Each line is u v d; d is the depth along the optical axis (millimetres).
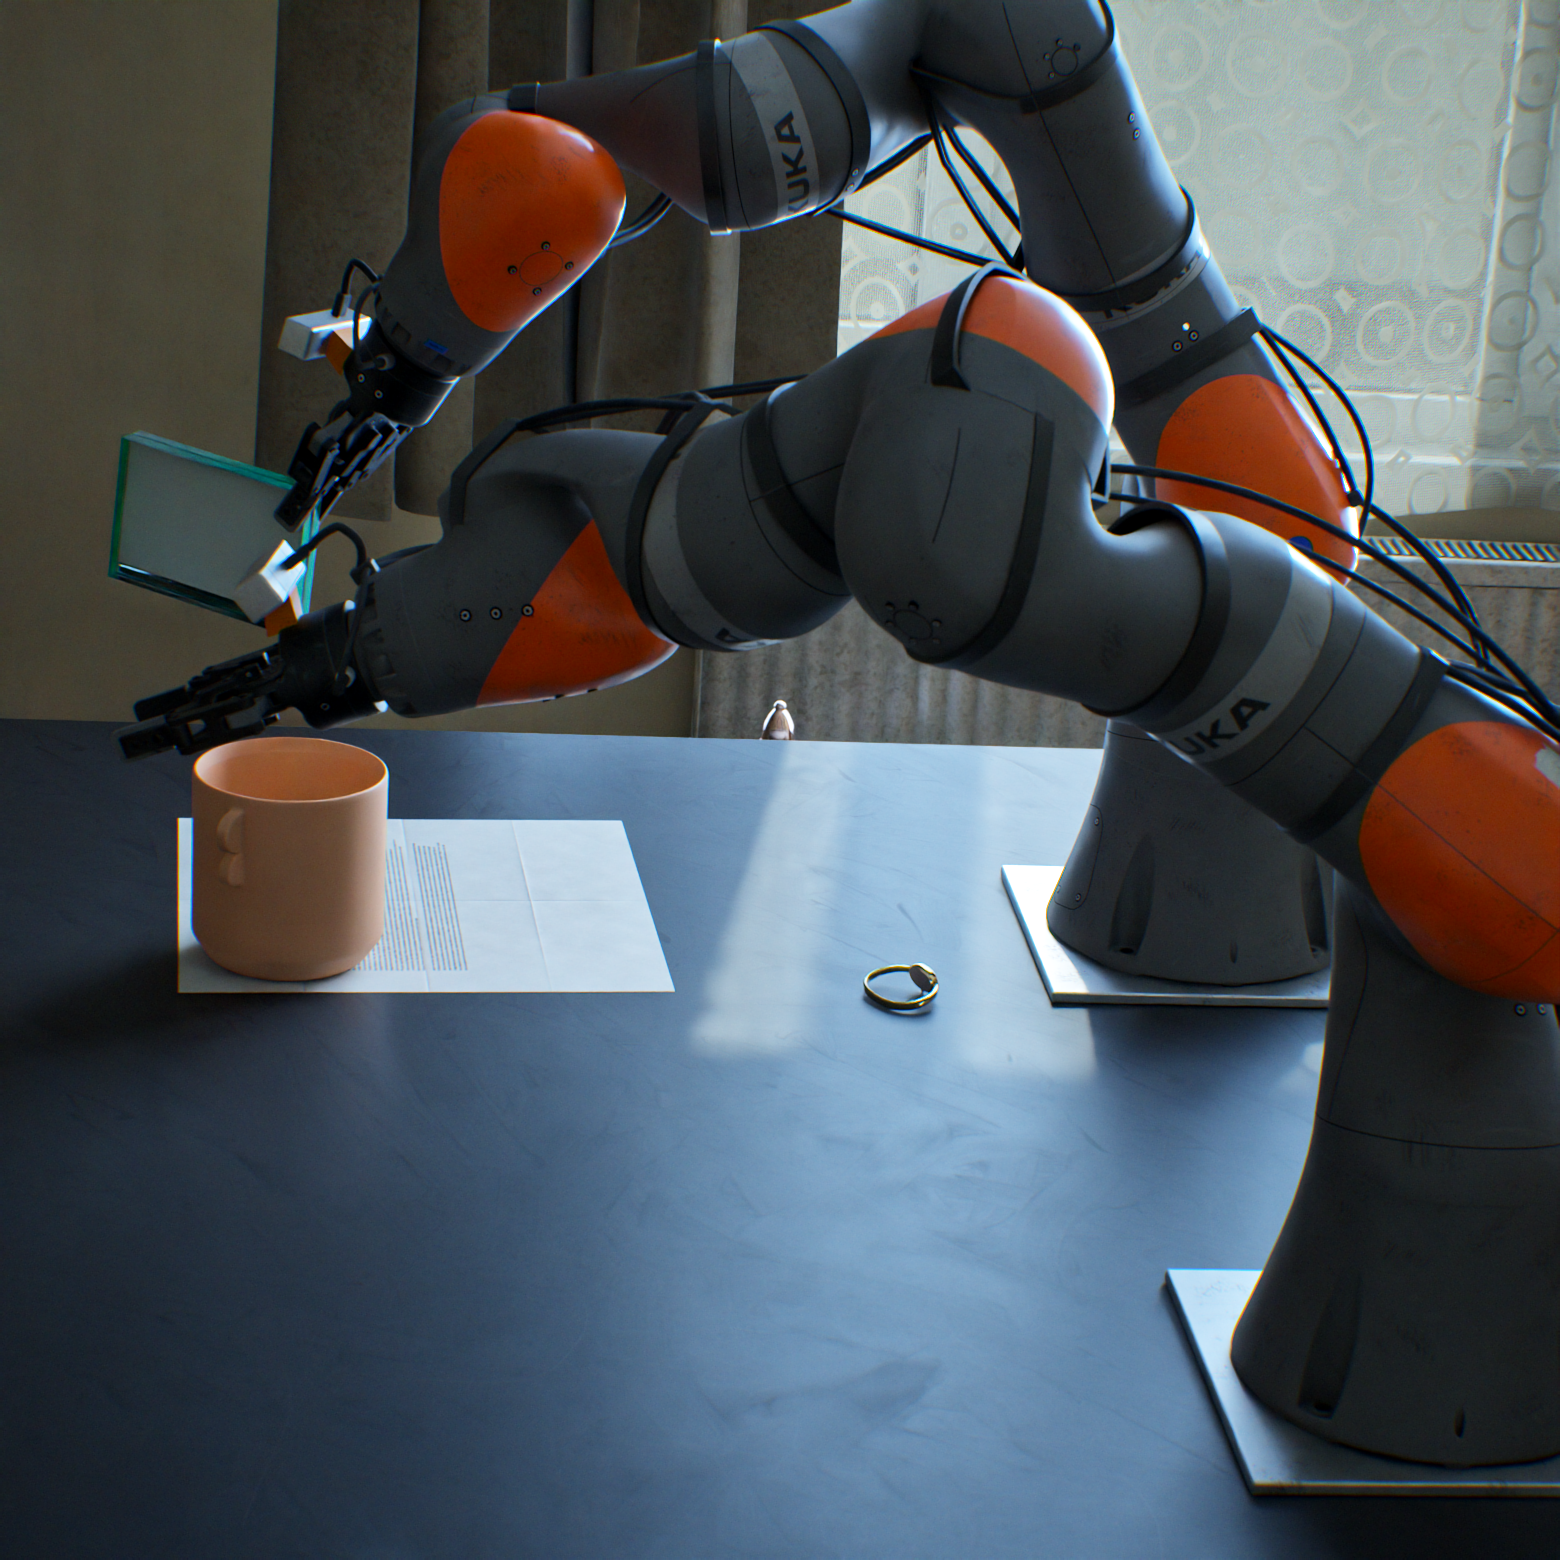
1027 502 2038
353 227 3681
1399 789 2142
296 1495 2183
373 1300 2415
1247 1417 2321
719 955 3002
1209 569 2102
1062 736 4126
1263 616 2115
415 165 2741
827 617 2232
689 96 2700
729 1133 2687
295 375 3747
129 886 3063
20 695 4157
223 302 4025
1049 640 2060
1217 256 4010
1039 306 2089
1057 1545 2183
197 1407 2272
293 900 2854
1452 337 4028
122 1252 2456
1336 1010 2327
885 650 4077
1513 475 4149
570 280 2710
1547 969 2167
